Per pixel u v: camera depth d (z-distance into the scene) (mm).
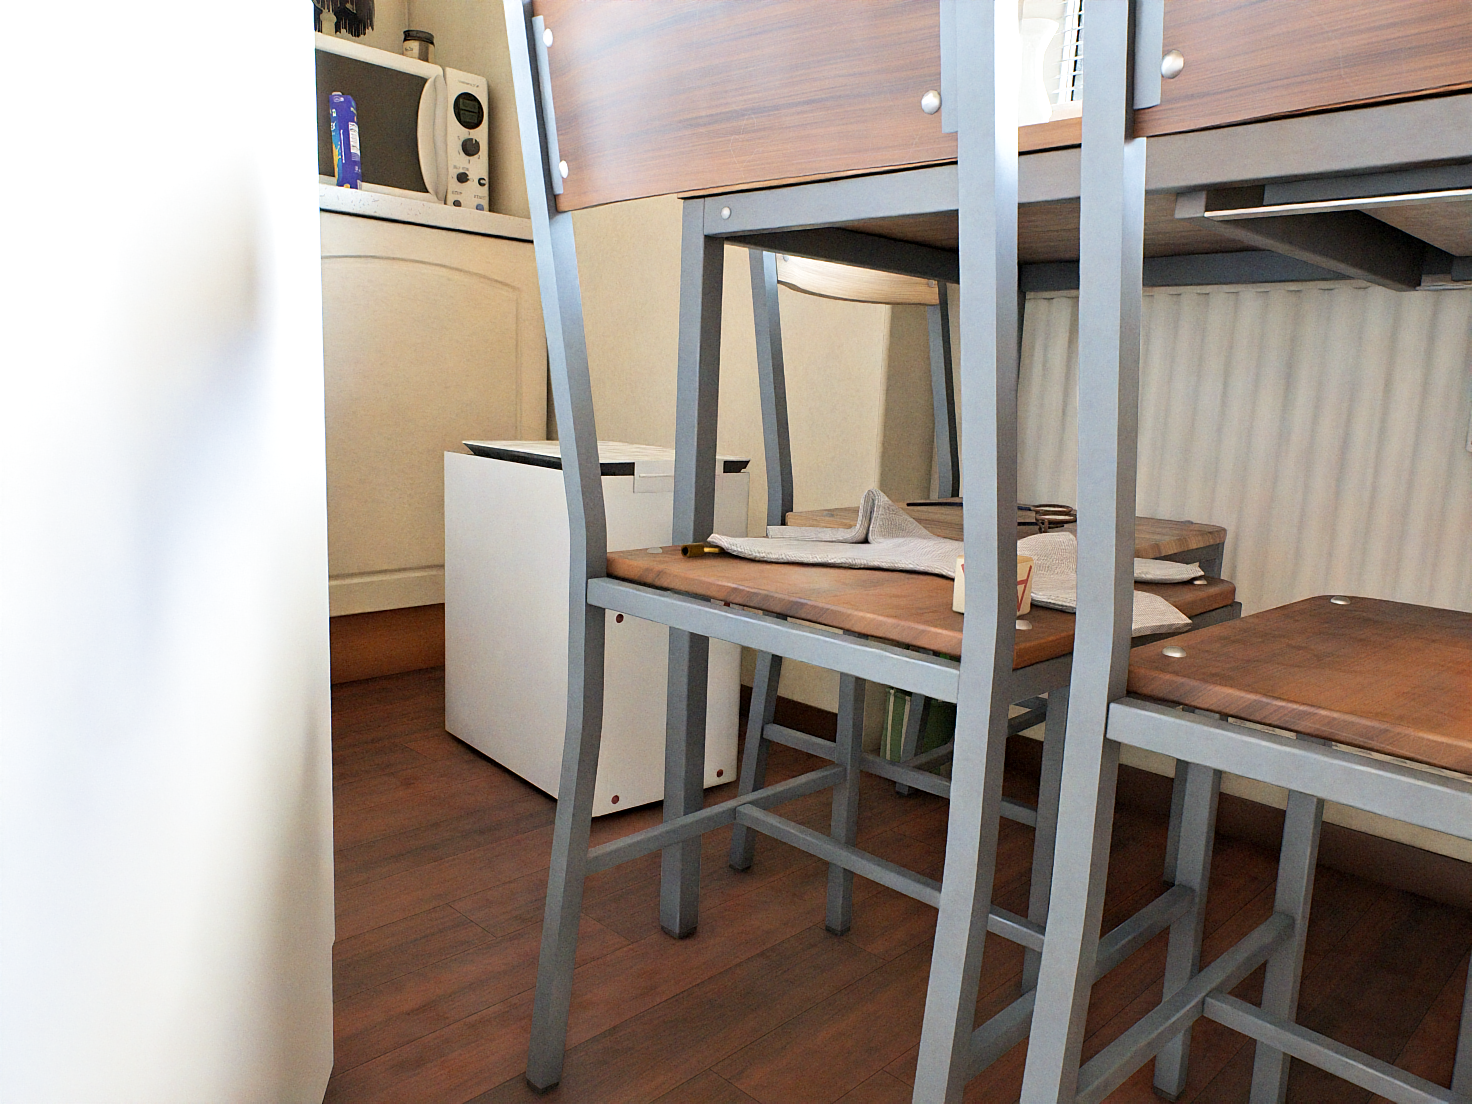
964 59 500
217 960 549
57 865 362
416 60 2030
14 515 329
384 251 1867
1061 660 627
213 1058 546
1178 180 686
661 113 613
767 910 1173
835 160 551
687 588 765
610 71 639
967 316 533
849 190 866
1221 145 667
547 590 1409
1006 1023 658
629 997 998
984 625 571
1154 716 522
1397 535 1168
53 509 355
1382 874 1310
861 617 657
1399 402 1152
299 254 724
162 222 457
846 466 1657
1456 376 1119
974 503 558
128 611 422
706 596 753
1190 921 859
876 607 671
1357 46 386
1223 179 667
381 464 1920
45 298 349
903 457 1655
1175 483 1326
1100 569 528
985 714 576
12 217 327
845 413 1649
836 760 1103
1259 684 524
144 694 440
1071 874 561
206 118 518
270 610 650
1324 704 493
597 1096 859
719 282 1010
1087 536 529
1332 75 394
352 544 1903
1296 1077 925
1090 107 476
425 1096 852
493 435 2076
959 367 1662
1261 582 1269
